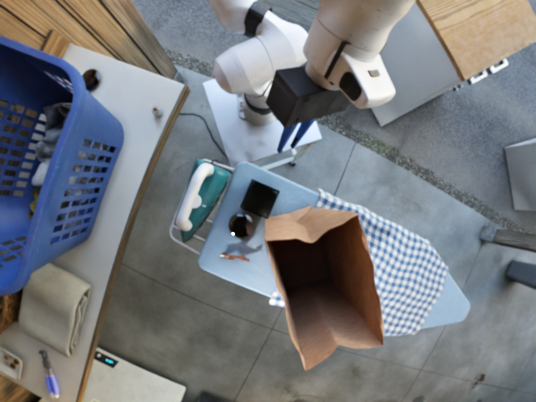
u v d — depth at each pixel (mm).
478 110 1643
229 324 1578
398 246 711
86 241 642
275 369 1609
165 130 646
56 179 387
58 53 595
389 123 1600
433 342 1682
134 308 1536
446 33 804
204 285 1559
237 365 1592
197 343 1570
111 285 660
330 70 225
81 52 620
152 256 1533
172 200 1530
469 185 1656
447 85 910
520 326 1744
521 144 1519
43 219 386
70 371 649
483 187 1666
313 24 217
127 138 640
